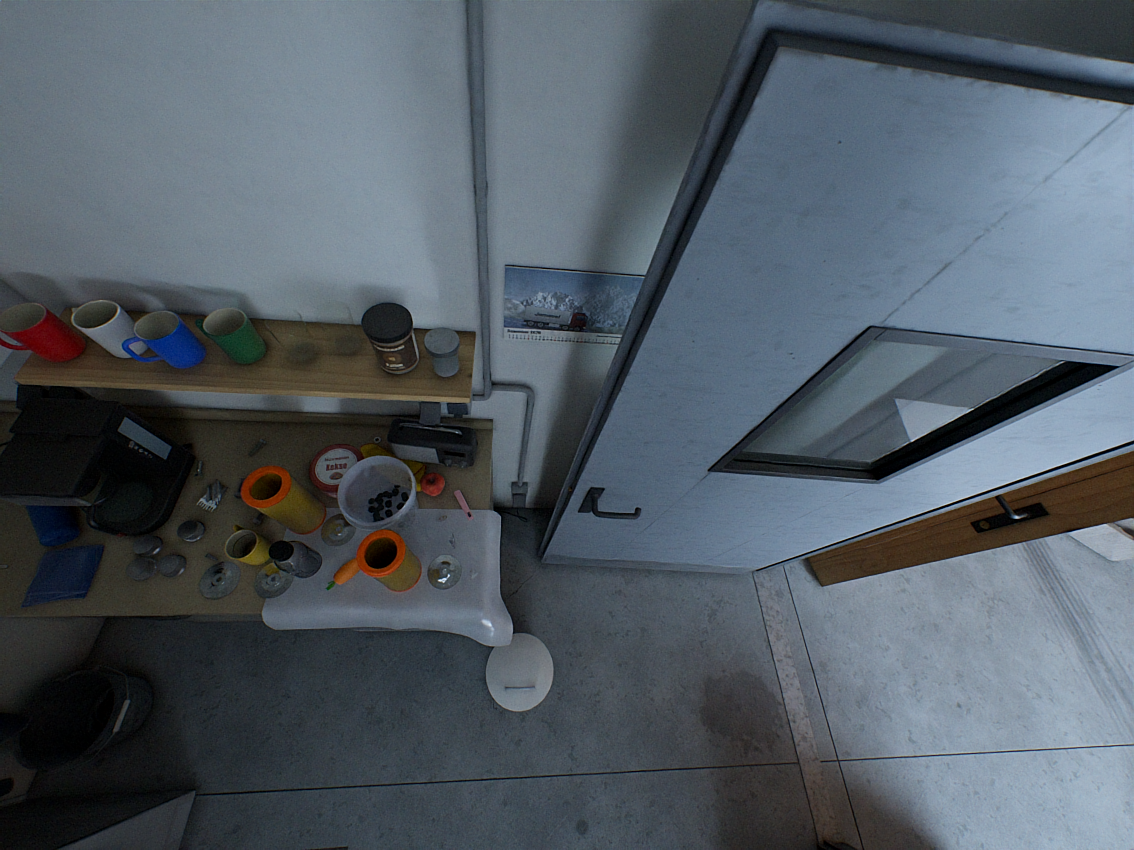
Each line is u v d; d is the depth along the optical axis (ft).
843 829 5.715
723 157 1.358
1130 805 6.234
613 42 1.823
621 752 5.854
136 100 1.974
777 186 1.401
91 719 5.389
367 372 3.102
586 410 4.539
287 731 5.560
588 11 1.734
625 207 2.494
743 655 6.642
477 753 5.671
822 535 4.990
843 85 1.154
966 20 1.783
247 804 5.177
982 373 3.881
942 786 6.085
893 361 3.880
